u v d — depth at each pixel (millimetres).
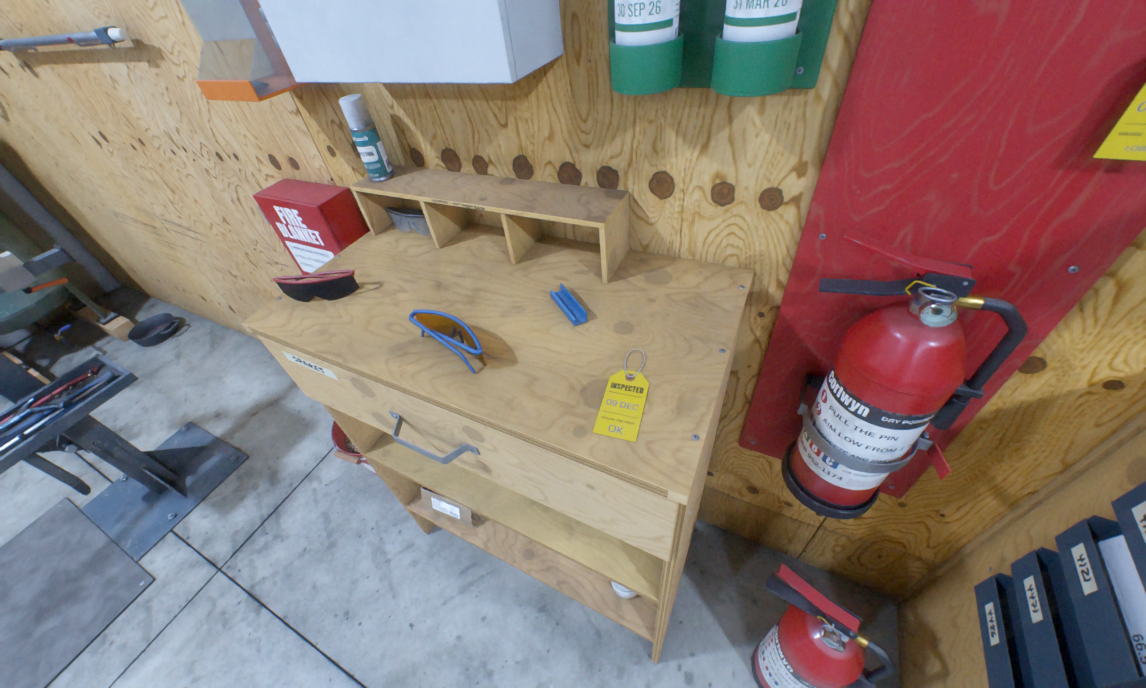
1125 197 430
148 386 2026
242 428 1770
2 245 1919
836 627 718
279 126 987
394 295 742
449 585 1245
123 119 1308
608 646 1097
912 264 482
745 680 1018
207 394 1940
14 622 1305
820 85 493
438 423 626
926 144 474
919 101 454
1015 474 702
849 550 1043
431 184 798
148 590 1336
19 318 2000
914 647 960
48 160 1858
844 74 477
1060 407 602
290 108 930
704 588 1165
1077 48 383
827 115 508
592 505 563
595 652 1091
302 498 1504
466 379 580
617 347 590
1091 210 448
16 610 1331
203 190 1371
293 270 1451
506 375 577
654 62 475
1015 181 460
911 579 1006
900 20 422
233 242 1527
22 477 1718
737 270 682
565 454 491
